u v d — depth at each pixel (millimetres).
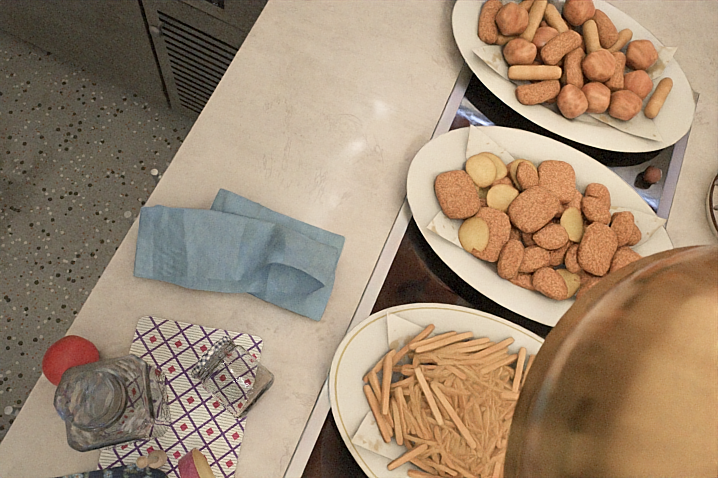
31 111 1782
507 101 943
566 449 269
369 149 913
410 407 761
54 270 1657
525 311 843
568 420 275
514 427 309
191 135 874
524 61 954
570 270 855
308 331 815
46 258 1664
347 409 766
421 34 990
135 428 619
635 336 279
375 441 756
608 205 906
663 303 286
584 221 905
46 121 1780
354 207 880
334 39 961
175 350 778
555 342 323
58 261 1666
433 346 795
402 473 757
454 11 976
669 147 1000
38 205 1703
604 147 944
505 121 965
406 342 806
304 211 866
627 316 290
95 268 1676
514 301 846
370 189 893
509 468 302
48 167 1740
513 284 860
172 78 1559
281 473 758
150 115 1837
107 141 1791
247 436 764
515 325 833
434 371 773
